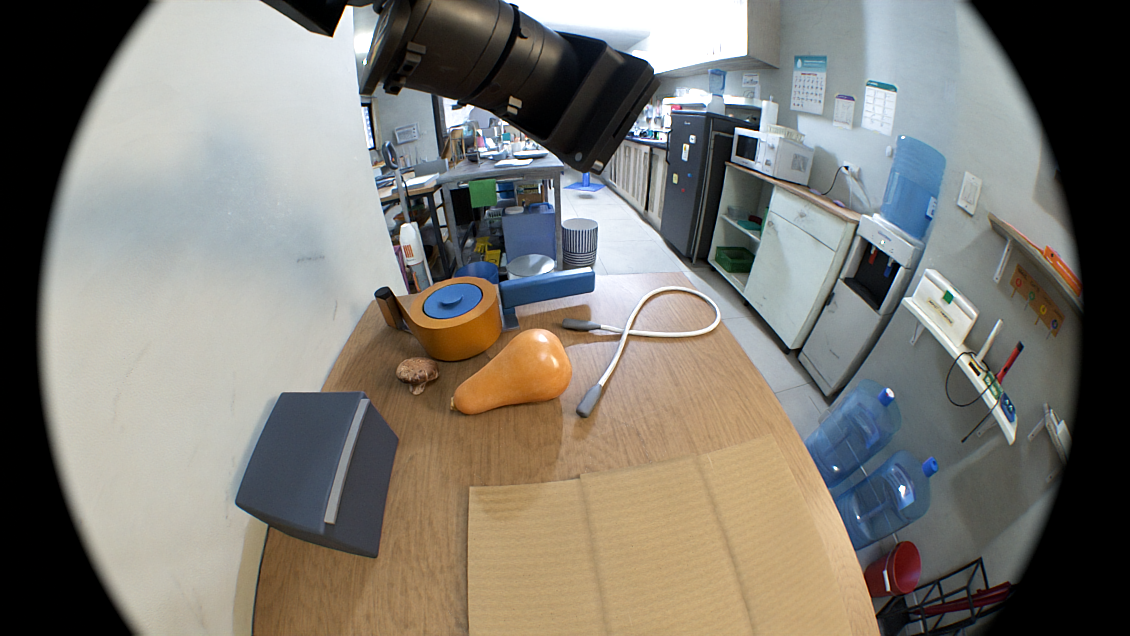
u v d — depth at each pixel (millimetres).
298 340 267
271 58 126
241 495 110
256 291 198
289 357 248
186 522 61
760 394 275
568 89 116
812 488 183
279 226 227
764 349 1436
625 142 3109
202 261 123
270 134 177
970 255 250
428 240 2390
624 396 287
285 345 243
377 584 141
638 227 2836
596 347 343
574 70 110
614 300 416
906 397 552
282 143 202
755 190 1737
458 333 301
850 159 931
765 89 1364
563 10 1975
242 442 156
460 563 166
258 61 110
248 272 185
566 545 174
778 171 1229
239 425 158
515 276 1517
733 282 1835
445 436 253
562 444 248
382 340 361
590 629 125
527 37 84
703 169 1706
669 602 135
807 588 113
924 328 480
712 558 154
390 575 150
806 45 823
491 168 1449
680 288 431
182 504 65
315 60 202
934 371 432
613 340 351
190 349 111
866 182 876
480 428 261
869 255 851
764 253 1458
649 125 3444
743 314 1691
